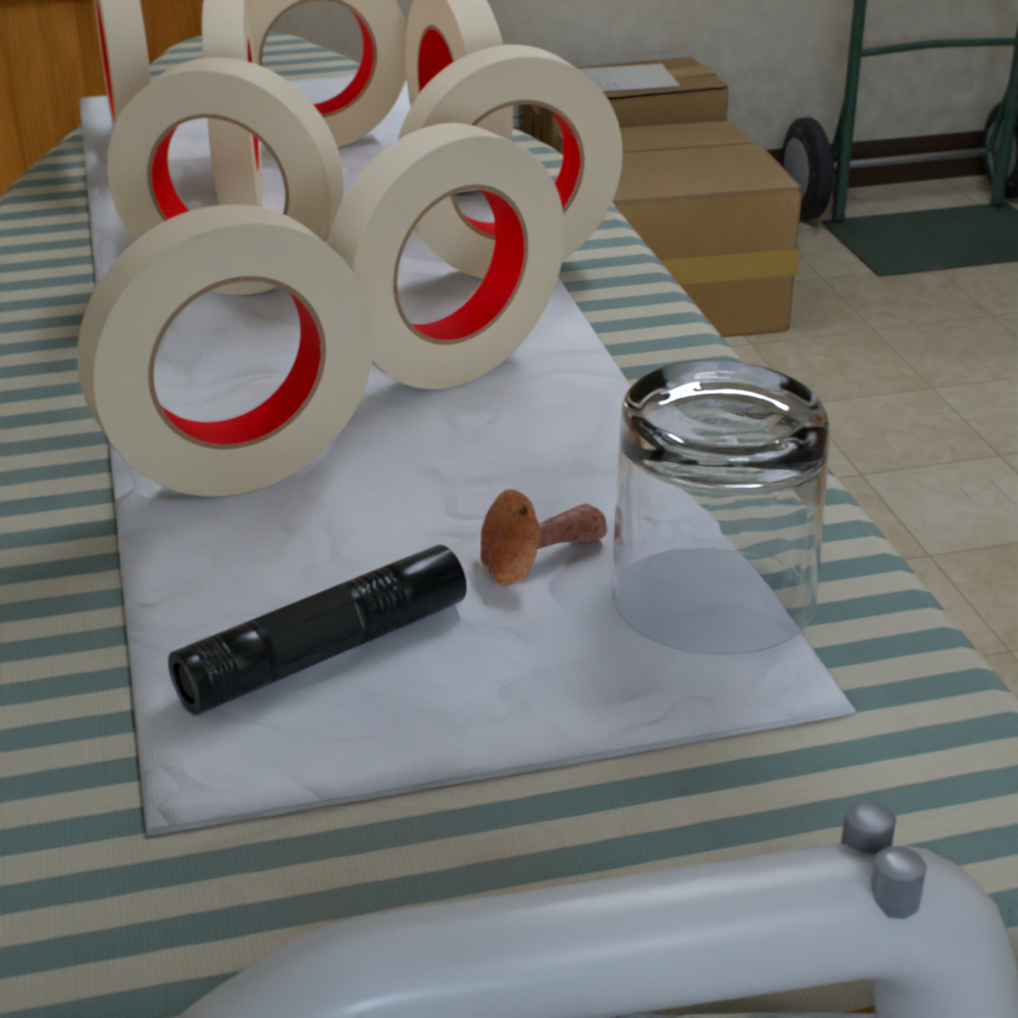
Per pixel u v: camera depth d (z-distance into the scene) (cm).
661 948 36.2
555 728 61.2
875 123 345.5
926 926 37.7
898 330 292.5
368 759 59.8
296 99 88.5
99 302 69.3
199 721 61.7
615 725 61.4
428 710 62.2
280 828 57.3
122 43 104.8
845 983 52.1
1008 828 57.0
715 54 329.1
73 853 56.2
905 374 278.2
